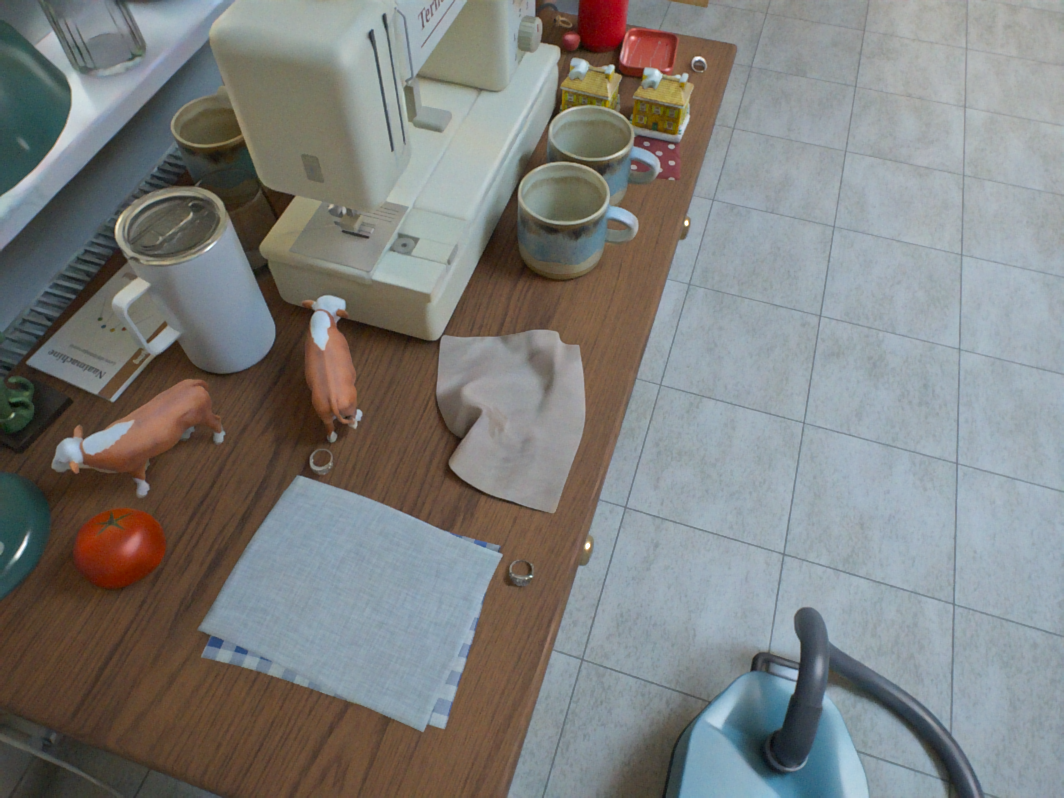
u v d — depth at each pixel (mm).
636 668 1305
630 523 1453
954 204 1942
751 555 1418
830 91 2200
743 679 1089
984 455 1538
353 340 756
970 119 2132
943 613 1359
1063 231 1890
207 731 557
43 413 696
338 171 588
